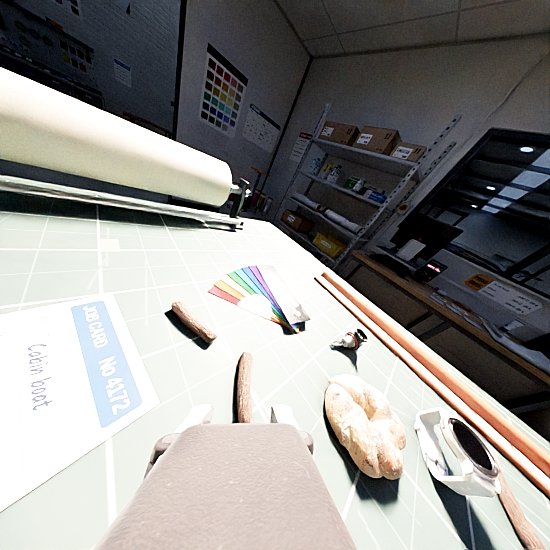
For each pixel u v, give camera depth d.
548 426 1.130
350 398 0.179
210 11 1.547
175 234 0.345
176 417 0.130
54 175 1.844
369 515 0.129
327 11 1.589
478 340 1.020
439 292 1.428
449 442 0.164
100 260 0.219
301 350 0.233
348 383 0.191
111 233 0.270
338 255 1.983
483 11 1.125
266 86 2.166
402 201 1.669
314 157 2.354
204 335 0.184
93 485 0.095
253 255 0.411
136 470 0.104
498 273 1.329
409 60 1.557
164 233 0.331
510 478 0.203
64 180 1.844
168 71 4.377
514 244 9.861
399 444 0.160
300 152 2.506
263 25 1.792
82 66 3.667
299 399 0.178
